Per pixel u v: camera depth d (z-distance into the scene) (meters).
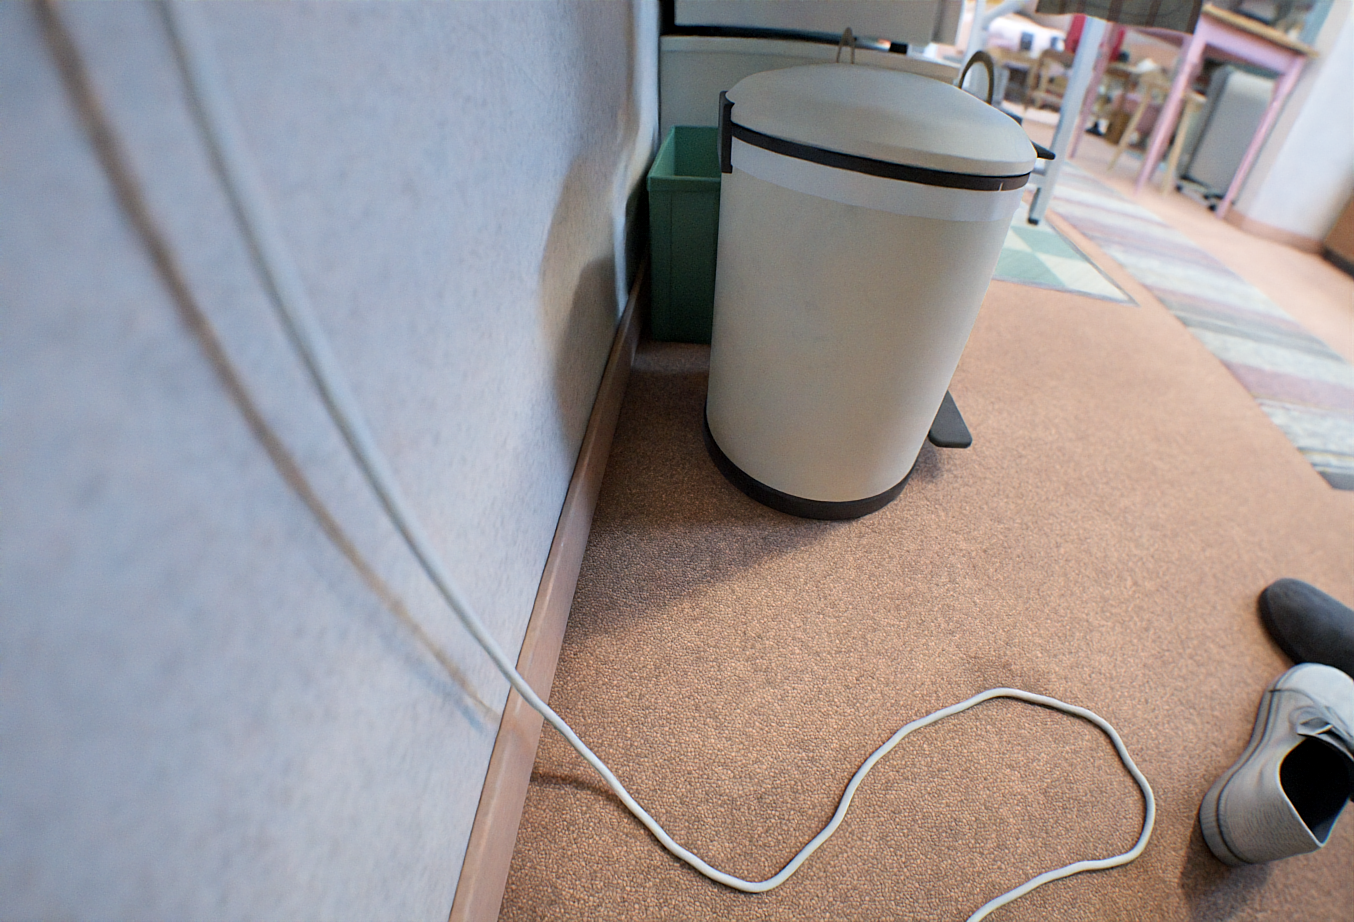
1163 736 0.298
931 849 0.276
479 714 0.261
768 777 0.325
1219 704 0.304
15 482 0.053
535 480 0.343
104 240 0.065
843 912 0.254
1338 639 0.276
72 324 0.061
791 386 0.400
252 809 0.101
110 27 0.054
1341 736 0.198
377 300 0.156
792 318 0.363
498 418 0.271
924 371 0.367
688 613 0.423
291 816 0.115
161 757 0.078
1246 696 0.302
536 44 0.251
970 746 0.324
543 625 0.346
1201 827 0.238
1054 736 0.318
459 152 0.193
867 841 0.286
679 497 0.513
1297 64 1.005
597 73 0.386
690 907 0.265
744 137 0.315
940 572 0.437
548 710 0.278
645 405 0.613
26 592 0.055
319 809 0.128
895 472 0.458
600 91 0.403
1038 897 0.239
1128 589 0.401
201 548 0.094
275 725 0.114
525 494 0.325
